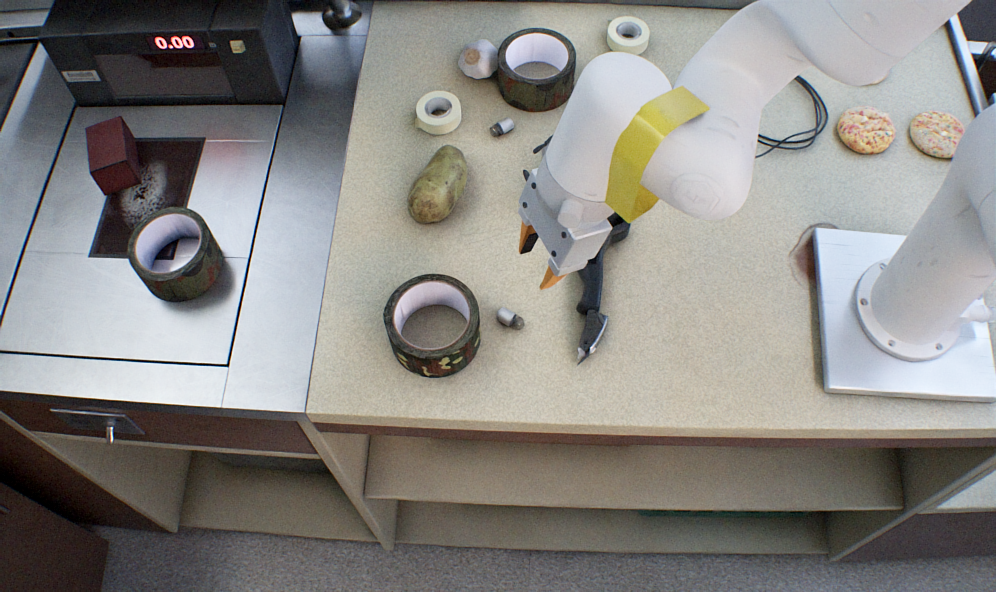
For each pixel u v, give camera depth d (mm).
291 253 986
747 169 621
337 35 1152
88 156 1004
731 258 964
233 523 1574
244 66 1040
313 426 943
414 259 977
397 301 893
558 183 698
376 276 968
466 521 1567
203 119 1089
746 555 1627
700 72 668
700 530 1541
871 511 1319
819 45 518
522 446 1265
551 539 1545
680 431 881
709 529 1542
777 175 1017
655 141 612
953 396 858
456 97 1065
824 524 1534
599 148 647
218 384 909
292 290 962
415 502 1587
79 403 924
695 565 1623
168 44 1006
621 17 1125
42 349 935
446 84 1102
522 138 1055
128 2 1017
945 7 469
